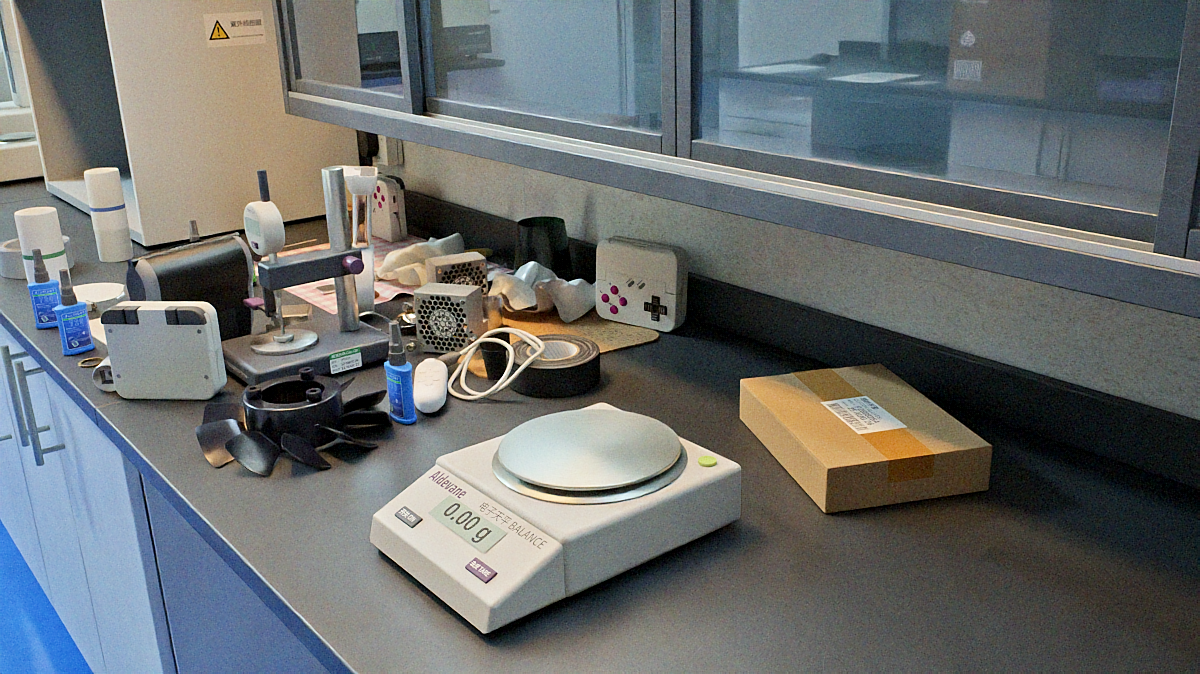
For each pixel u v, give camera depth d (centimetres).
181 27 186.6
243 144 198.1
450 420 119.0
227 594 154.5
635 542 87.0
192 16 187.3
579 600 85.4
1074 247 79.6
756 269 139.5
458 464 94.5
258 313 156.7
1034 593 84.5
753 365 131.9
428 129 147.6
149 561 146.4
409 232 199.7
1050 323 109.1
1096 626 80.3
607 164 119.3
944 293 118.1
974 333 116.3
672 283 140.7
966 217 88.8
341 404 115.4
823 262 130.5
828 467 95.7
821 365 131.3
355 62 186.9
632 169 116.2
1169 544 90.7
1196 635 78.9
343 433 108.9
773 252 136.5
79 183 237.3
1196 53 70.5
